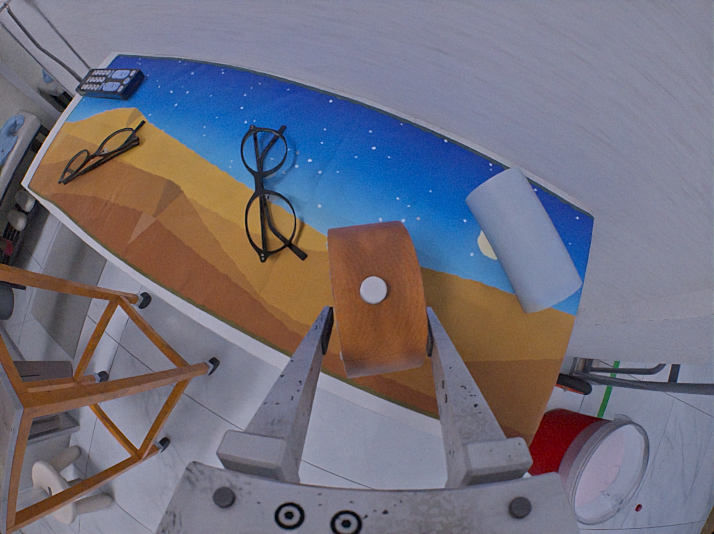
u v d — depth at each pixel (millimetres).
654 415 920
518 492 57
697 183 145
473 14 152
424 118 283
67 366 809
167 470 884
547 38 140
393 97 273
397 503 60
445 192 265
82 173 265
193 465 67
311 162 270
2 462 186
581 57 137
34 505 270
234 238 254
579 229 259
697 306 240
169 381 667
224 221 258
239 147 274
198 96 291
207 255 251
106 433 899
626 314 390
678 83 99
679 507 753
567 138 210
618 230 270
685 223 188
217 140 276
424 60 213
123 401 937
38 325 983
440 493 61
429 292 246
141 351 985
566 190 269
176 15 234
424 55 207
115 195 264
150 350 988
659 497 799
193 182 266
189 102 289
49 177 272
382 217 259
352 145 274
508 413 224
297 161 270
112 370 962
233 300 243
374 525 54
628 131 162
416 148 275
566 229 260
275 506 59
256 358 995
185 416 939
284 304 243
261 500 60
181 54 309
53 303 1005
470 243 255
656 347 397
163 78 300
